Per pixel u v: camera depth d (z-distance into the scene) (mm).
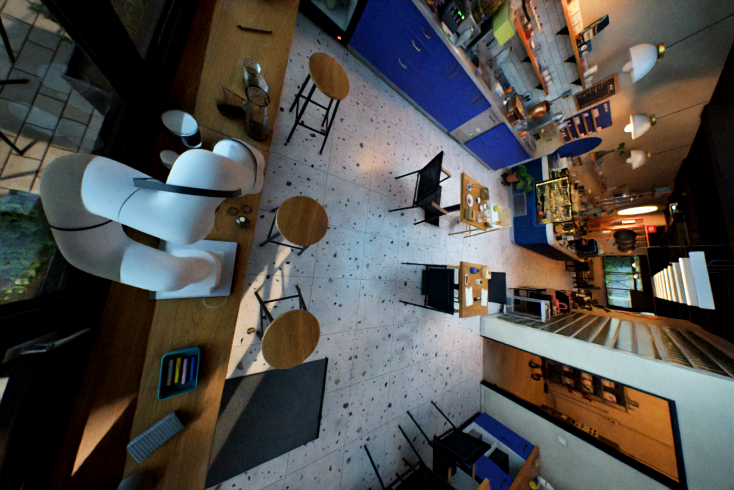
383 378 2251
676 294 3856
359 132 2346
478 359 3596
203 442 577
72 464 444
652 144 4033
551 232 4344
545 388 5777
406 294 2595
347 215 2144
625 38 2377
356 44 2229
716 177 3045
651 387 2105
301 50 1982
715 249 4109
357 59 2426
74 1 305
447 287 1920
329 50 2187
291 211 1083
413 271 2717
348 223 2143
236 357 1452
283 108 1822
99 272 323
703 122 3223
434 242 3072
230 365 1427
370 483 2034
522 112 3252
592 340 2782
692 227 4392
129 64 434
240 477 1404
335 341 1934
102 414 475
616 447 4495
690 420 1894
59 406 420
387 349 2322
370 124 2464
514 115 3167
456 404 3066
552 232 4329
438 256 3105
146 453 495
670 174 4984
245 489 1415
